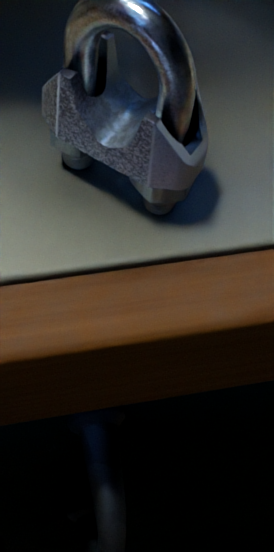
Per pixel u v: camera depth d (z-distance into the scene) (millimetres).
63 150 178
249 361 192
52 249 177
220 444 351
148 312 170
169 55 143
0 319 167
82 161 184
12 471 324
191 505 439
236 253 183
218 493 428
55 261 175
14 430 285
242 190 189
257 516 501
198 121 162
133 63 207
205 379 197
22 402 185
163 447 338
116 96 170
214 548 566
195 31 215
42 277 175
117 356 174
